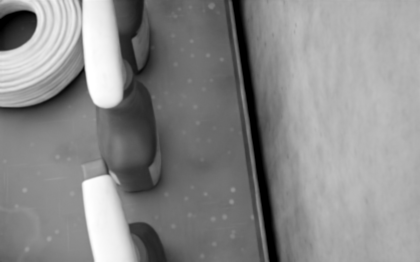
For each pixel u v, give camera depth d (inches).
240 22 25.95
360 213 11.07
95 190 13.23
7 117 24.19
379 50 9.27
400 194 8.96
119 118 18.06
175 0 26.52
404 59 8.31
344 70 11.23
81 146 23.86
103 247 12.71
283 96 17.61
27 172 23.38
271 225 22.45
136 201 23.12
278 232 20.94
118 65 14.53
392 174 9.22
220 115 24.58
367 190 10.53
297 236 17.48
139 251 14.83
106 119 18.37
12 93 22.67
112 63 14.43
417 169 8.23
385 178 9.55
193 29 26.02
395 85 8.74
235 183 23.54
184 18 26.20
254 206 22.51
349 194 11.68
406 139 8.52
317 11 12.78
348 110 11.22
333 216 13.08
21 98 23.18
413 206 8.49
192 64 25.39
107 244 12.74
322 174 13.73
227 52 25.67
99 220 12.93
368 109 10.06
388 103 9.10
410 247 8.75
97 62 14.38
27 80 22.50
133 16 21.11
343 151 11.82
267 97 20.57
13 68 22.56
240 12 25.62
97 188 13.26
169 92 24.87
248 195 23.39
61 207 22.92
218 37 25.92
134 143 18.98
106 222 12.91
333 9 11.56
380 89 9.39
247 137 22.84
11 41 25.46
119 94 14.64
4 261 22.10
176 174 23.58
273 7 17.85
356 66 10.48
